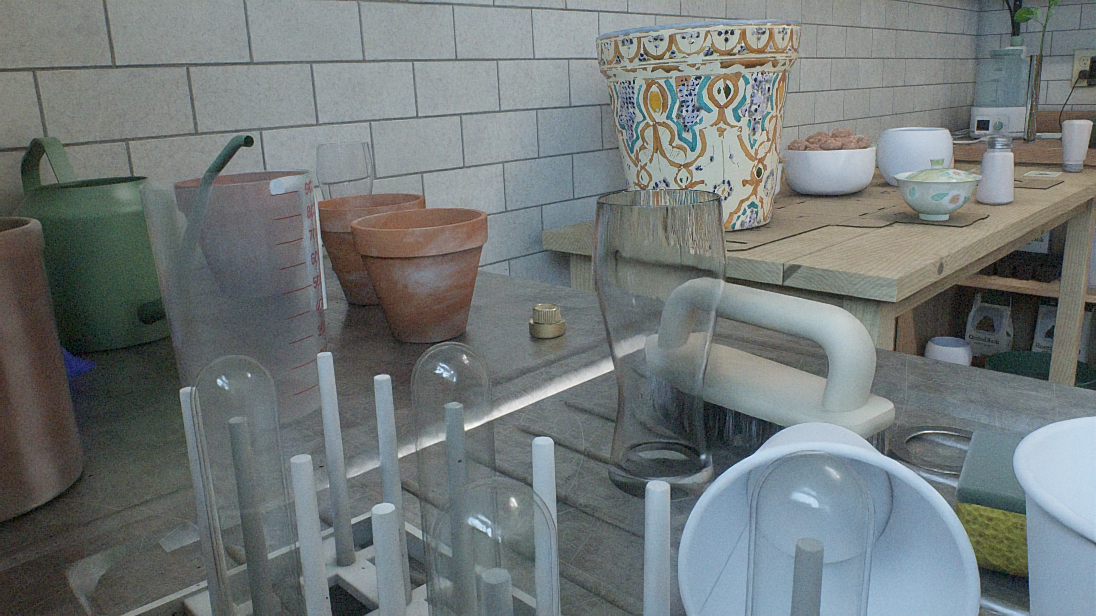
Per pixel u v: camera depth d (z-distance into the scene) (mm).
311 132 983
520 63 1206
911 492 272
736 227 1134
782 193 1523
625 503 385
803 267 928
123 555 350
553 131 1277
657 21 1417
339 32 988
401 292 613
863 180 1406
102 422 503
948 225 1122
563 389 536
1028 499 205
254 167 938
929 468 397
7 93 750
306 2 952
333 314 735
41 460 393
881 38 2070
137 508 384
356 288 752
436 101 1108
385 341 646
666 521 191
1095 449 230
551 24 1238
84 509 392
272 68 935
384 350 623
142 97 838
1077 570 184
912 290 886
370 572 316
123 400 540
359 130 1030
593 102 1332
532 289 793
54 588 323
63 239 626
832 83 1914
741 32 1026
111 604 315
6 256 369
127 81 825
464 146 1155
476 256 632
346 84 1006
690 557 255
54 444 401
